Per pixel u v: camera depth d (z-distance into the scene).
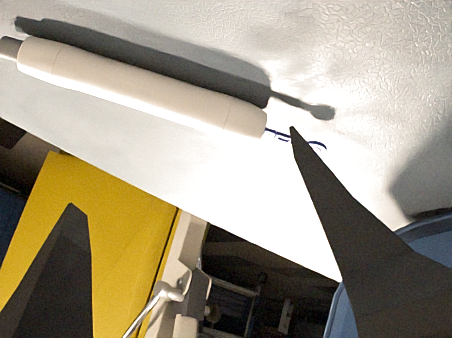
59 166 1.400
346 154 0.193
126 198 1.368
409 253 0.081
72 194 1.364
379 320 0.063
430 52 0.119
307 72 0.146
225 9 0.128
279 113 0.176
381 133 0.169
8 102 0.239
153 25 0.143
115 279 1.249
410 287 0.067
